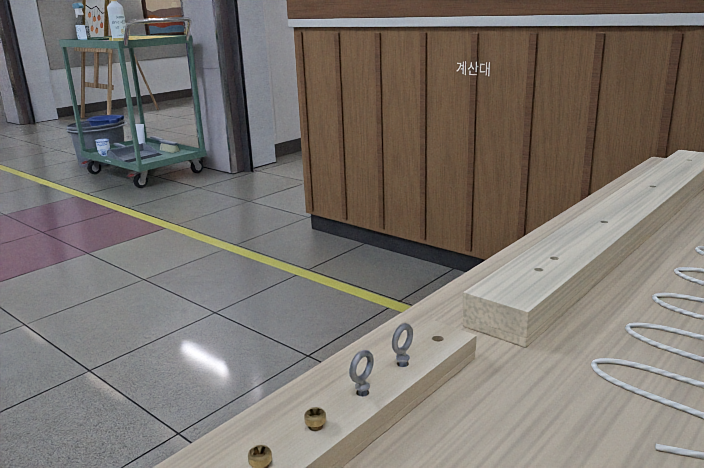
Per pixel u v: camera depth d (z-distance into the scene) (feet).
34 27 18.450
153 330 6.480
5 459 4.684
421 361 0.986
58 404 5.317
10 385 5.616
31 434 4.951
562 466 0.821
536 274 1.215
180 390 5.446
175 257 8.353
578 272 1.222
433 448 0.862
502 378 1.014
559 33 5.916
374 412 0.869
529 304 1.098
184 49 22.695
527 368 1.038
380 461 0.842
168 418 5.080
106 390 5.487
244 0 11.719
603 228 1.437
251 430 0.913
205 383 5.533
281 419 0.935
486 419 0.917
